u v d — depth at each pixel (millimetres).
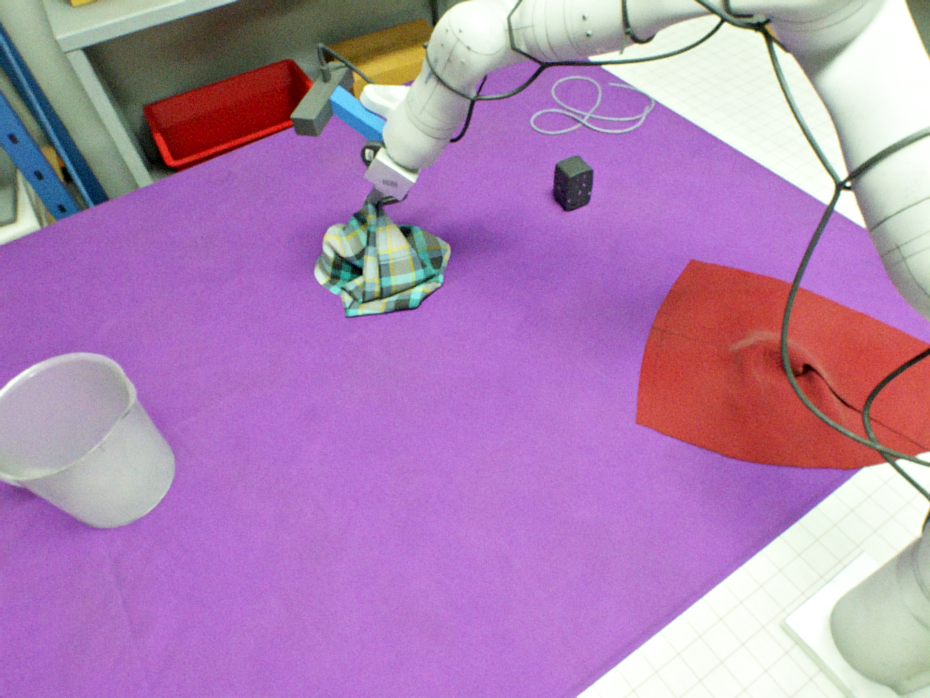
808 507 730
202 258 1051
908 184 424
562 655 651
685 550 709
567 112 1244
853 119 480
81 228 1119
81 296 1014
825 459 762
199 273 1029
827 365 840
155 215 1127
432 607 688
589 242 1018
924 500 726
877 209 446
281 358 911
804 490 742
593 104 1255
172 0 1167
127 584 723
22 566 743
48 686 661
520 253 1012
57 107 1525
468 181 1131
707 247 995
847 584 660
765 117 1197
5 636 695
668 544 714
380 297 944
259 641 677
